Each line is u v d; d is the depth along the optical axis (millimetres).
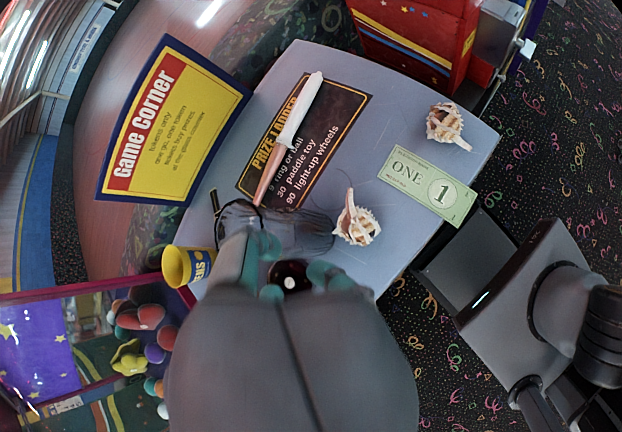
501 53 229
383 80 327
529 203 844
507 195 901
